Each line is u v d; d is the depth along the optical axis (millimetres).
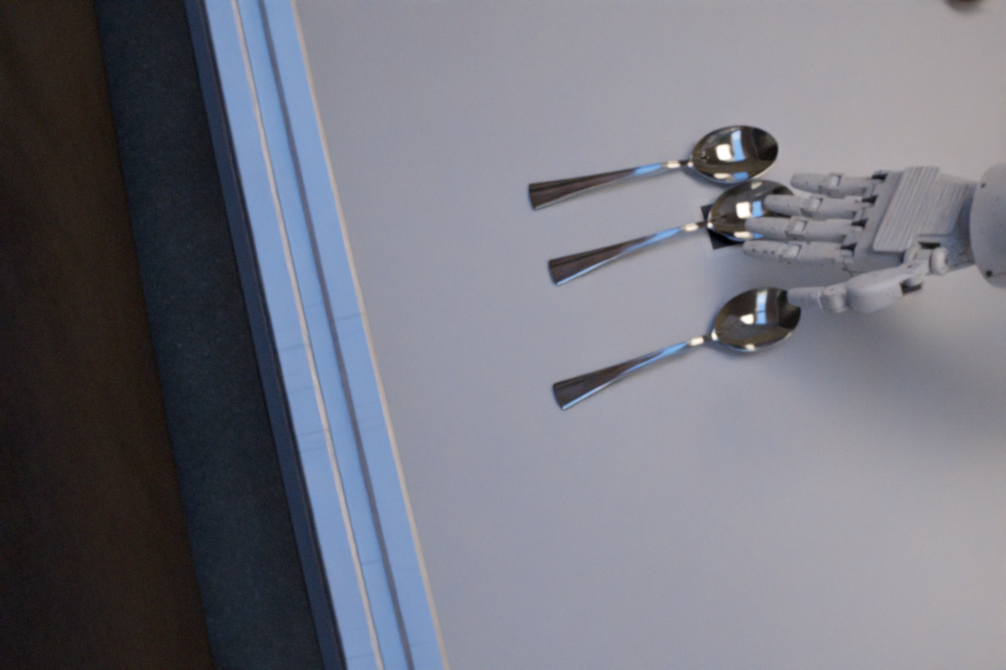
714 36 1478
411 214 1430
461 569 1348
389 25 1478
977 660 1329
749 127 1442
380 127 1452
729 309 1400
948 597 1343
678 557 1352
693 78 1466
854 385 1392
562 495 1365
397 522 581
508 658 1329
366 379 595
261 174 616
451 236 1425
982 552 1354
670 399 1388
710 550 1353
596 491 1366
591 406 1386
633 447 1376
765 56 1473
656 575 1348
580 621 1337
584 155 1446
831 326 1405
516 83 1464
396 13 1482
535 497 1365
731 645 1333
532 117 1455
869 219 1310
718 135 1442
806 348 1400
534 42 1475
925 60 1473
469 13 1482
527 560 1350
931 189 1286
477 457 1373
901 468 1373
